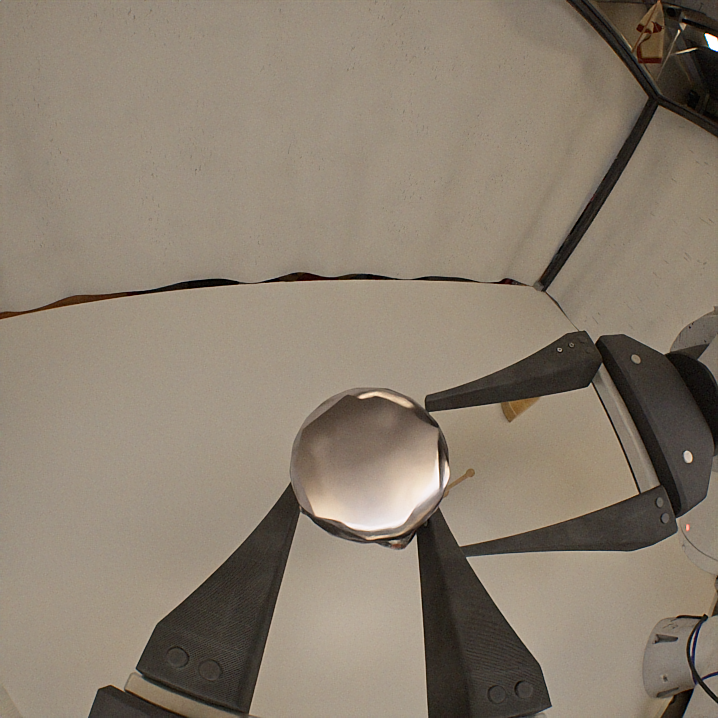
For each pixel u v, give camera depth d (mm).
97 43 190
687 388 103
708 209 471
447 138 544
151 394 448
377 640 310
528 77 448
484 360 715
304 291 707
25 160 261
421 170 599
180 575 301
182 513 354
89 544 275
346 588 350
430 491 70
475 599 66
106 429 385
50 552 241
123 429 396
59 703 108
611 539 82
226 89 353
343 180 571
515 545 94
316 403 527
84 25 152
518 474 532
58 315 475
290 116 437
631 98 492
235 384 508
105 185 381
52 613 190
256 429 468
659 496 82
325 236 674
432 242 786
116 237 466
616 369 125
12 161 245
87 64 207
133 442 390
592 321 930
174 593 283
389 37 354
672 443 91
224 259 629
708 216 477
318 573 356
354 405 79
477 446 552
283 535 79
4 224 304
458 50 385
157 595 273
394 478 71
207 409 464
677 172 516
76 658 168
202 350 532
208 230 565
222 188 499
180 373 489
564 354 136
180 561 313
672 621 309
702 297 550
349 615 326
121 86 270
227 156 450
